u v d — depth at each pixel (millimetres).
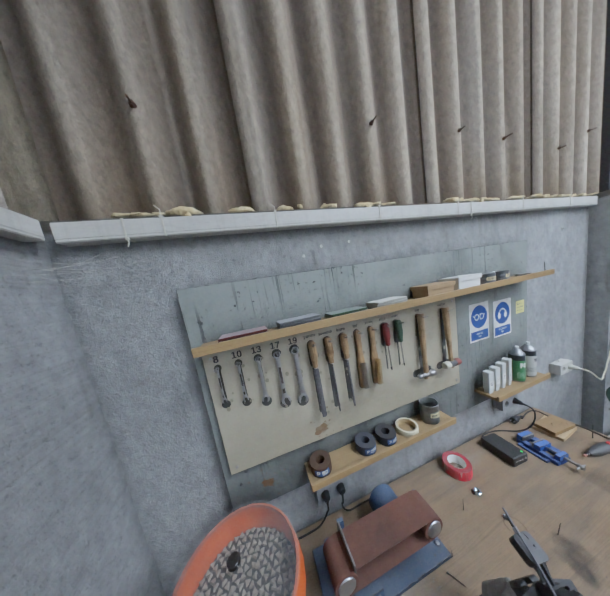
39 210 603
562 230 1227
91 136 576
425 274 881
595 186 1374
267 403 696
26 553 372
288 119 722
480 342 1032
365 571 599
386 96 861
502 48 999
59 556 420
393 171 904
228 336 577
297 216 685
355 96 813
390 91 852
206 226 603
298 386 726
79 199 577
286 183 772
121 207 623
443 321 894
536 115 1129
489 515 776
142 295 602
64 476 460
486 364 1062
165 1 591
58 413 475
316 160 809
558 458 911
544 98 1175
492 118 1050
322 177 818
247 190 727
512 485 864
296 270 739
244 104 668
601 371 1377
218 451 675
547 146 1207
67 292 549
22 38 533
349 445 826
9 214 424
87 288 561
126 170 628
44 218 607
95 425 564
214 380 636
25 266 469
